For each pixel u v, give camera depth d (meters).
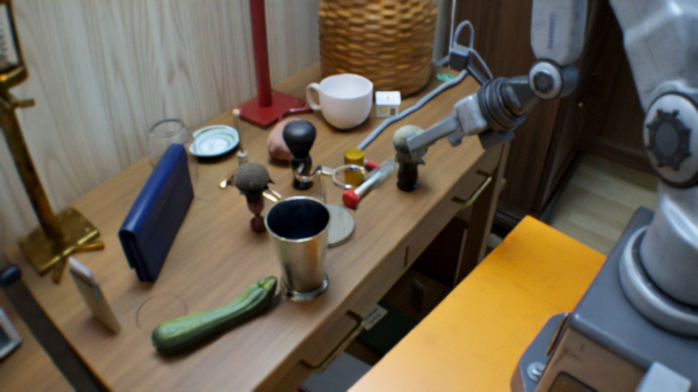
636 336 0.373
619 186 2.287
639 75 0.398
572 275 0.716
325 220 0.620
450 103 1.068
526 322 0.648
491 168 1.141
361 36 0.971
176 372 0.540
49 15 0.619
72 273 0.538
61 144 0.723
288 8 1.061
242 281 0.659
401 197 0.812
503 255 0.748
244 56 1.010
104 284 0.637
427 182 0.845
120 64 0.768
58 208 0.757
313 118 1.000
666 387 0.332
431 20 1.005
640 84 0.399
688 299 0.361
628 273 0.404
